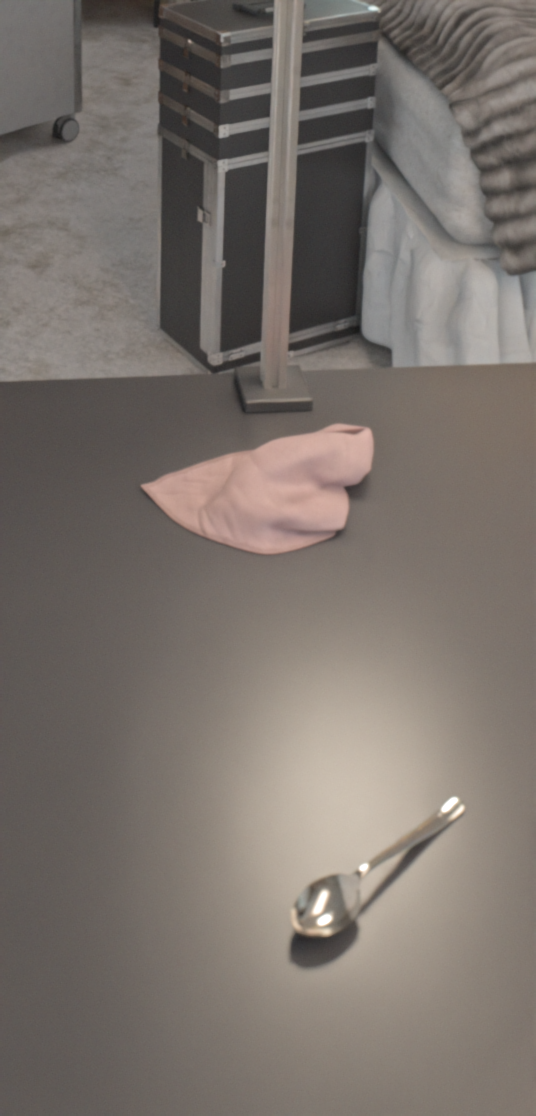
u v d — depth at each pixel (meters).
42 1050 0.646
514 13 2.599
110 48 4.968
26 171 3.839
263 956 0.691
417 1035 0.652
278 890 0.728
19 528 1.023
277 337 1.176
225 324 2.718
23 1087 0.630
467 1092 0.626
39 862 0.745
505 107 2.323
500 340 2.447
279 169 1.119
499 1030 0.654
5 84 3.828
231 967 0.686
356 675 0.877
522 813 0.774
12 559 0.989
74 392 1.206
